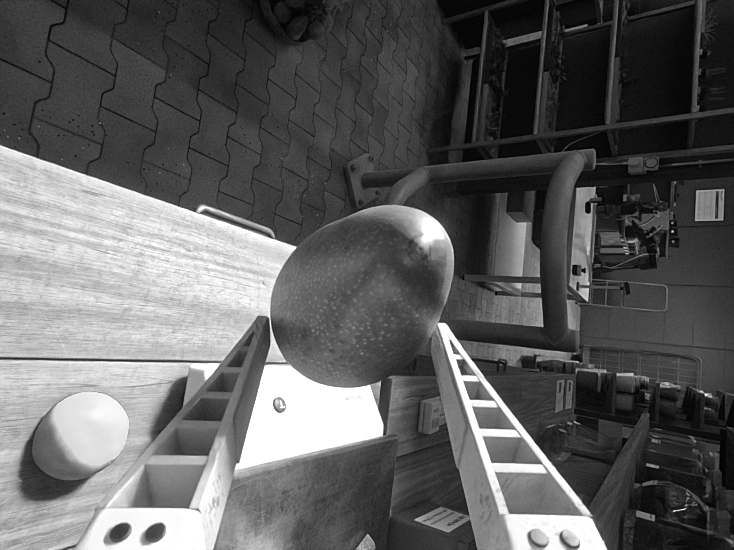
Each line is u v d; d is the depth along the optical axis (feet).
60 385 1.279
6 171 1.161
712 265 24.787
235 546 1.376
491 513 0.390
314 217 6.714
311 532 1.674
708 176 8.075
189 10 4.899
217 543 1.323
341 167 7.221
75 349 1.307
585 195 11.594
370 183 7.412
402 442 2.970
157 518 0.350
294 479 1.585
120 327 1.410
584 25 17.802
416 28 9.127
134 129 4.441
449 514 3.060
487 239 13.156
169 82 4.730
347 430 1.965
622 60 8.749
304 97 6.446
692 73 7.512
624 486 3.212
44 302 1.239
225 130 5.332
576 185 9.177
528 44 10.393
